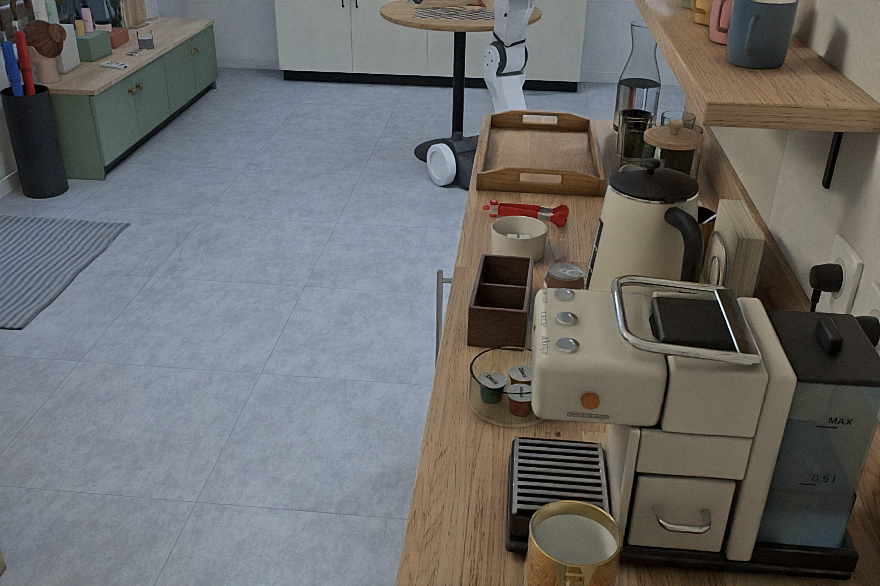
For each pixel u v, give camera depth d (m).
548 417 0.768
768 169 1.414
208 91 5.625
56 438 2.454
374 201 4.027
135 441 2.447
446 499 0.924
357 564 2.053
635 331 0.784
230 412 2.574
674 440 0.764
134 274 3.346
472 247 1.477
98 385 2.687
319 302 3.172
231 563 2.050
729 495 0.790
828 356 0.763
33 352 2.847
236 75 5.990
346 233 3.708
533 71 5.638
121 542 2.104
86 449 2.413
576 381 0.745
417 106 5.393
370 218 3.853
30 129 3.841
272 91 5.647
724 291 0.829
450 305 1.298
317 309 3.126
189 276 3.338
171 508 2.211
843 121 0.982
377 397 2.651
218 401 2.622
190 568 2.034
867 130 0.984
